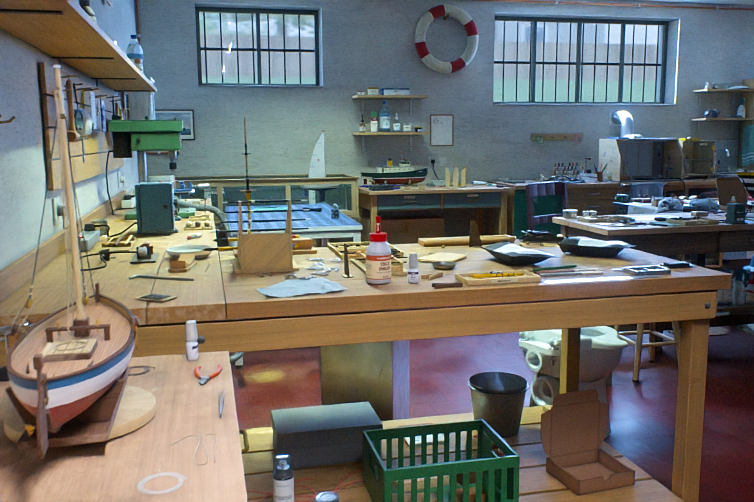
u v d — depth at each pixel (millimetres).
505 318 1751
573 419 2137
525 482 2068
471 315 1730
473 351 4183
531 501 1960
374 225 5712
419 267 2008
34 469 932
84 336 1116
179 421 1086
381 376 2726
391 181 5937
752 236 3643
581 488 1988
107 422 995
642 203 4905
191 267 2009
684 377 1937
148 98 4752
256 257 1942
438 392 3518
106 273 1954
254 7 5957
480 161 6453
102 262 2133
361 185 6198
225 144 5941
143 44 5691
